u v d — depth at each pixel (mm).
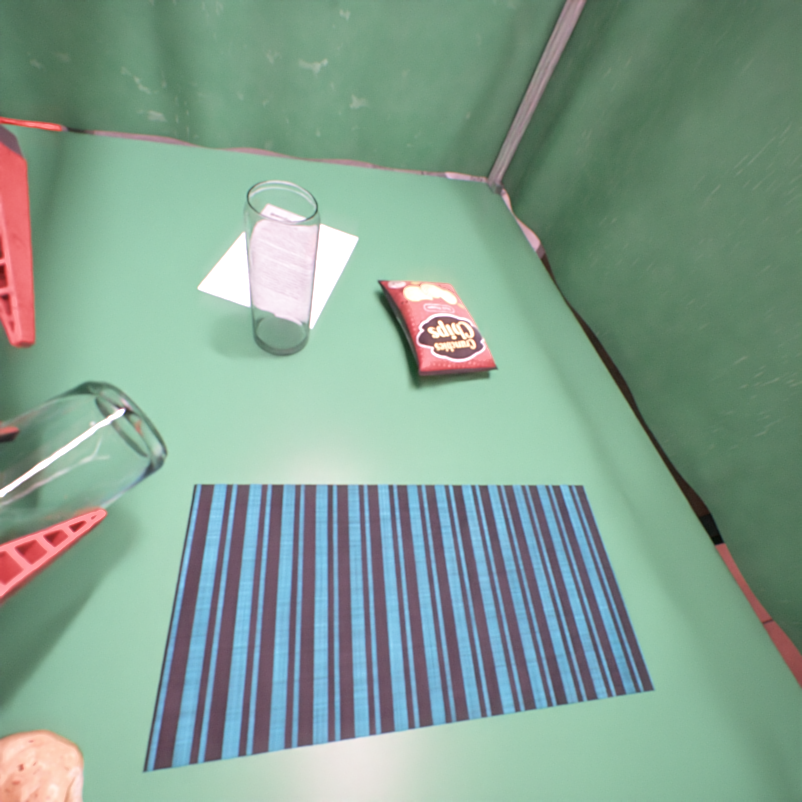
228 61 572
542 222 738
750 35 410
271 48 573
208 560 339
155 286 478
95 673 285
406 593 364
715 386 473
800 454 413
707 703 379
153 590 320
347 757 295
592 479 486
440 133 729
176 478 369
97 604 306
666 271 525
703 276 484
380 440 443
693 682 386
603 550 436
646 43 526
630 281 572
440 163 780
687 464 515
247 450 399
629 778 331
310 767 287
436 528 403
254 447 403
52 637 290
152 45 543
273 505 376
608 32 561
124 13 511
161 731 277
